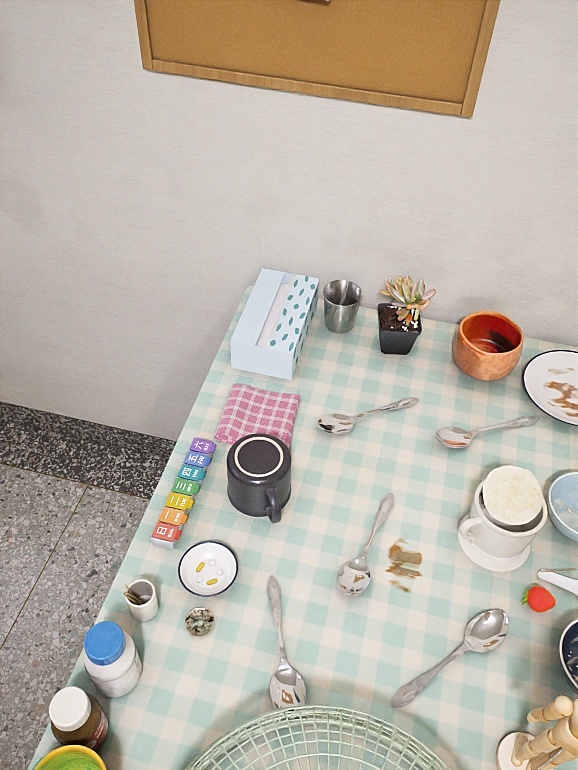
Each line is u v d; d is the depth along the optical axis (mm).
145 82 1195
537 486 1003
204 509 1088
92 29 1152
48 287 1640
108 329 1696
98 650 831
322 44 1062
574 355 1299
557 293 1293
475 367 1234
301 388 1255
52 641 1703
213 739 875
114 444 2073
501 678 931
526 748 804
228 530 1065
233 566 1007
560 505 1091
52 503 1953
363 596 1001
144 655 940
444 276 1329
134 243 1470
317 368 1288
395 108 1117
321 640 958
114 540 1883
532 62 1018
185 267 1482
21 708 1604
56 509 1941
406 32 1020
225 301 1525
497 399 1249
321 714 861
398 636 964
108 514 1934
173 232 1420
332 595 1001
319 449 1168
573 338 1359
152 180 1340
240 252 1413
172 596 994
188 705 900
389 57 1051
